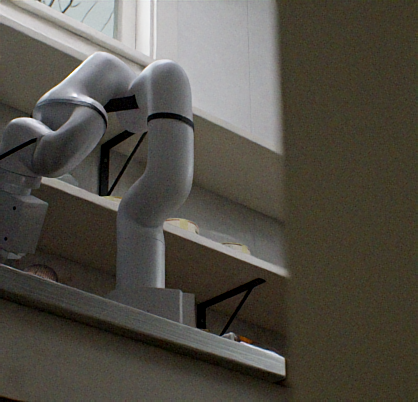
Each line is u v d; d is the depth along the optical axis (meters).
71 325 1.714
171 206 1.966
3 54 2.522
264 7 3.515
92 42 2.944
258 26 3.461
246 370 1.905
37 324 1.673
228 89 3.262
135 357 1.775
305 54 0.312
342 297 0.275
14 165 1.967
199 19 3.285
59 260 2.640
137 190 1.985
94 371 1.712
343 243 0.280
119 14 3.174
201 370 1.857
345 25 0.304
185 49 3.198
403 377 0.254
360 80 0.293
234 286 2.786
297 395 0.275
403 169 0.273
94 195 2.430
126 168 2.885
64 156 1.953
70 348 1.698
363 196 0.280
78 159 1.992
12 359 1.623
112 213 2.461
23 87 2.632
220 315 2.924
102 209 2.445
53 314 1.699
